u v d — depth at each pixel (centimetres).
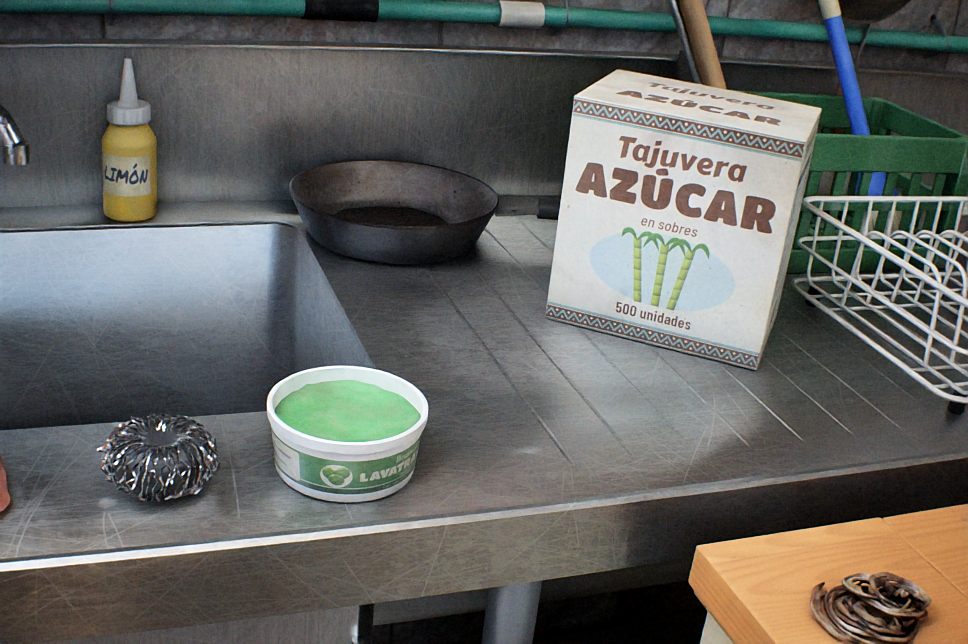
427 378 86.7
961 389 89.4
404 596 70.3
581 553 73.7
